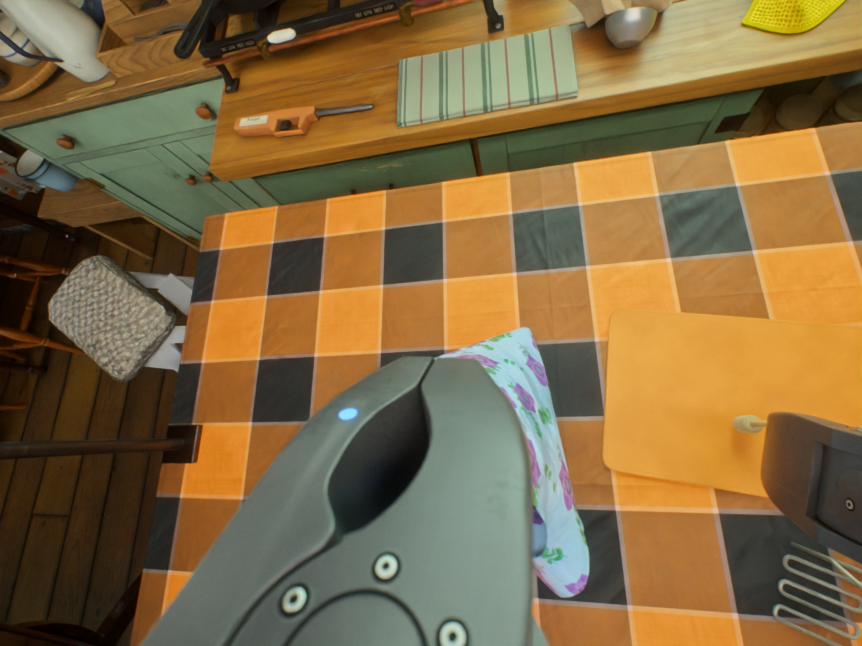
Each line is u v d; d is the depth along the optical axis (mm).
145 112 1008
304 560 73
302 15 810
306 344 638
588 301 558
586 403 522
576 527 383
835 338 478
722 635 429
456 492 82
